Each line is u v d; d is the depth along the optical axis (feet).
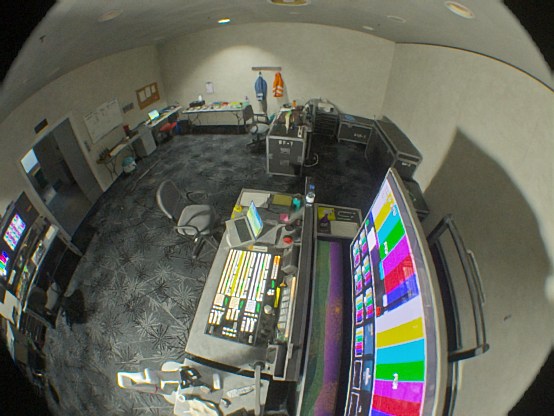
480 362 1.951
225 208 9.684
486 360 1.749
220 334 3.602
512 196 2.545
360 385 1.988
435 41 4.357
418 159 8.072
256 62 12.569
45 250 4.037
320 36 10.241
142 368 4.059
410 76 8.274
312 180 6.135
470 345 2.820
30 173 8.732
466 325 3.461
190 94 15.038
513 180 2.469
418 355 1.183
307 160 12.964
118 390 2.936
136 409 2.633
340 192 10.791
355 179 11.732
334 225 6.202
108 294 5.791
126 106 10.625
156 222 8.854
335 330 3.541
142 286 6.427
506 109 2.154
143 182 11.157
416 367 1.115
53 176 9.771
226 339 3.528
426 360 1.035
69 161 6.742
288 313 3.527
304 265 4.109
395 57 9.622
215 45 11.412
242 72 13.323
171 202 6.239
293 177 11.575
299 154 9.812
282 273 4.627
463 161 5.031
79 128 6.806
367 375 1.949
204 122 17.295
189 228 6.676
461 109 4.628
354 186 11.234
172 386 2.836
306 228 4.813
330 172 12.102
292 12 6.584
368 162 12.401
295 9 5.954
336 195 10.600
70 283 5.455
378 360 1.867
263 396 2.707
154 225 8.712
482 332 0.810
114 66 7.568
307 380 2.784
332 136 15.999
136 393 3.189
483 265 3.576
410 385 1.038
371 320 2.514
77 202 9.679
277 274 4.615
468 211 4.758
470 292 1.216
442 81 5.395
